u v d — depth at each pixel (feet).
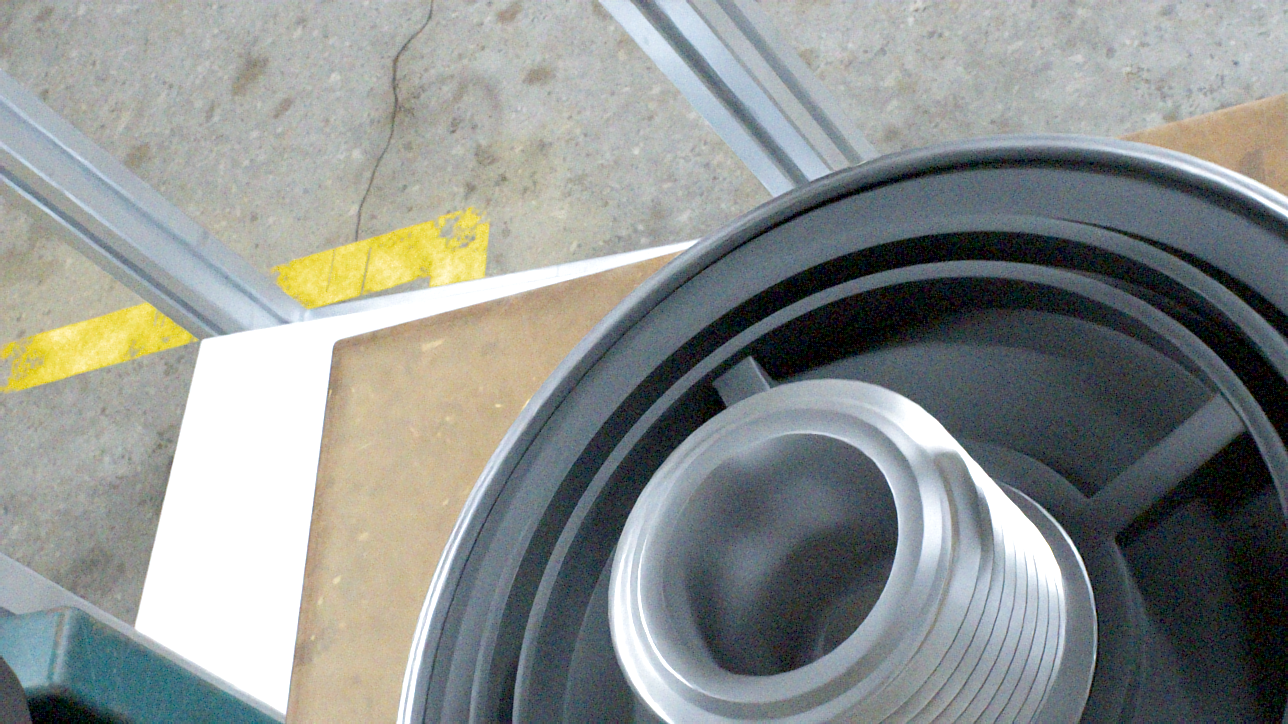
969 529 0.454
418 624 0.578
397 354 1.199
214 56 6.083
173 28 6.225
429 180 5.468
